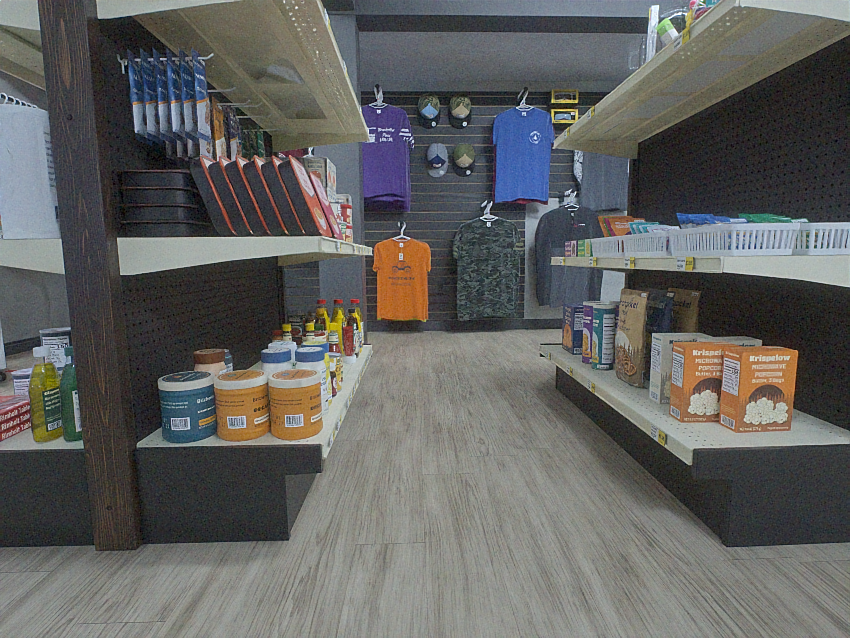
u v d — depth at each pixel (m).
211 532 1.043
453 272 3.993
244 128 1.611
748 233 0.961
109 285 0.947
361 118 1.773
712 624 0.798
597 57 3.518
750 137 1.397
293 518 1.107
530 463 1.435
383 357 2.992
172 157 1.162
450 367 2.700
